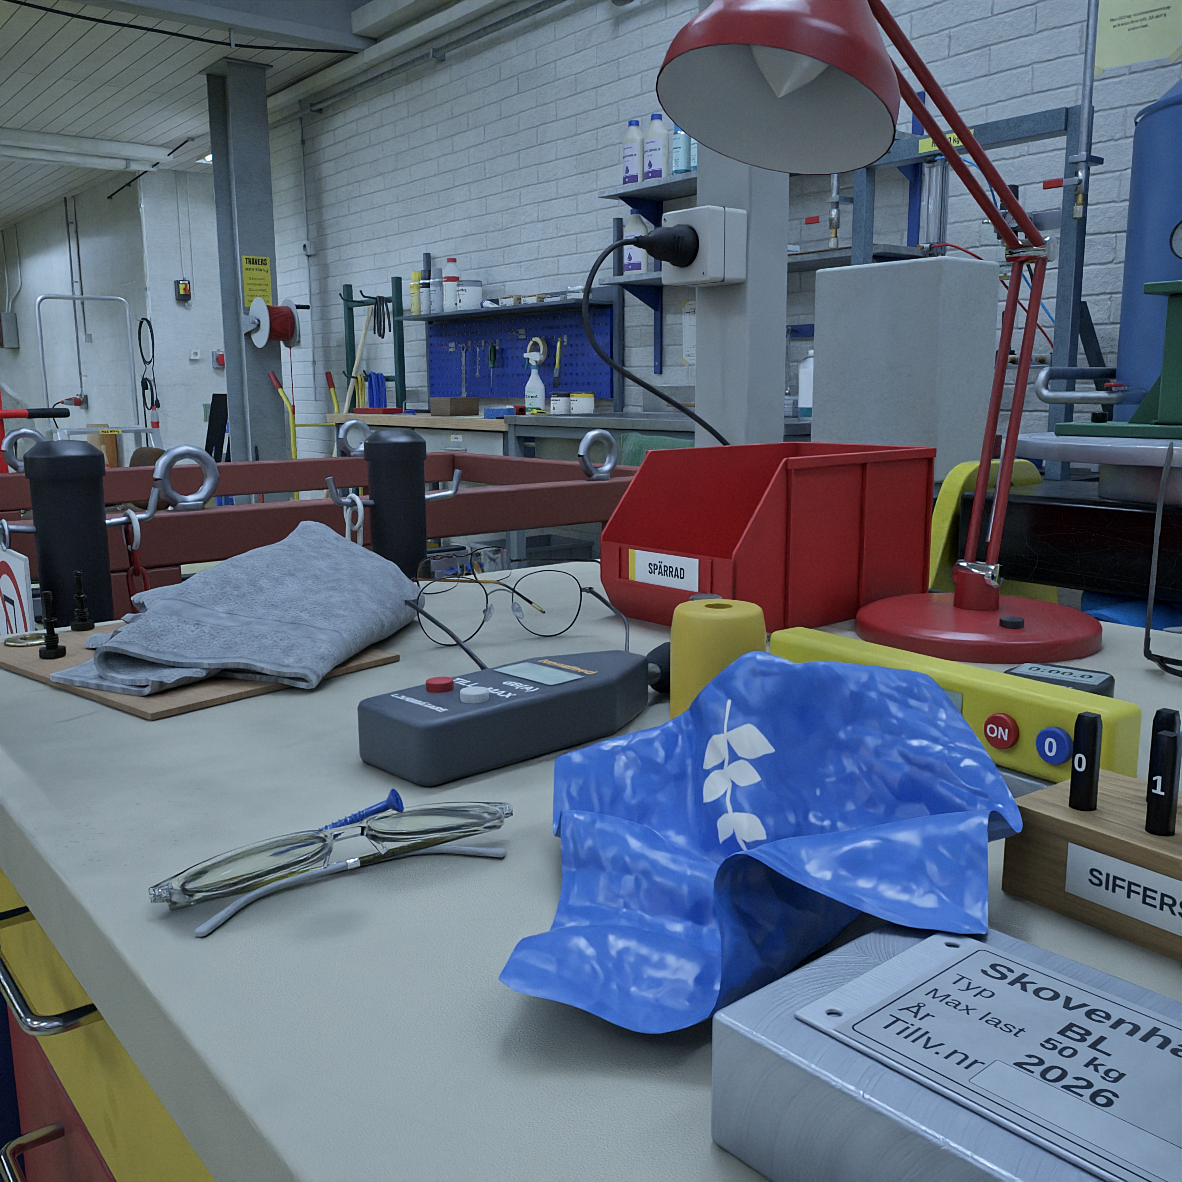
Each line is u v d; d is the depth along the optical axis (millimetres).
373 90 5644
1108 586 1031
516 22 4607
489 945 375
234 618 728
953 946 301
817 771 426
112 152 7629
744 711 430
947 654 755
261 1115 289
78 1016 561
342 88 5886
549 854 447
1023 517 1089
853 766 423
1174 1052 250
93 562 1005
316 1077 304
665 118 4070
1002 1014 265
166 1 4935
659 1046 317
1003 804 397
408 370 5700
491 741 540
